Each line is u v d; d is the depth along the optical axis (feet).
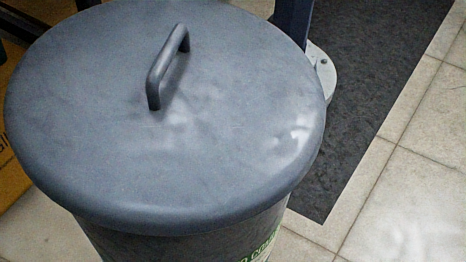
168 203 1.538
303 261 3.581
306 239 3.689
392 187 4.020
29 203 3.666
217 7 2.085
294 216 3.791
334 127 4.320
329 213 3.831
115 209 1.530
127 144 1.618
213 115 1.707
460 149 4.304
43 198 3.699
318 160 4.101
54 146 1.614
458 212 3.931
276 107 1.777
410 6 5.366
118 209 1.529
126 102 1.700
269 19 5.079
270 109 1.766
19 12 3.696
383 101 4.546
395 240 3.742
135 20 1.963
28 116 1.678
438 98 4.636
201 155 1.623
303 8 3.682
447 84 4.750
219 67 1.833
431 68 4.859
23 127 1.656
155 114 1.681
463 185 4.086
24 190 3.696
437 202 3.970
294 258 3.589
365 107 4.483
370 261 3.624
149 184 1.560
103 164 1.583
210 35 1.942
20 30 3.697
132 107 1.690
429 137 4.357
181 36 1.734
